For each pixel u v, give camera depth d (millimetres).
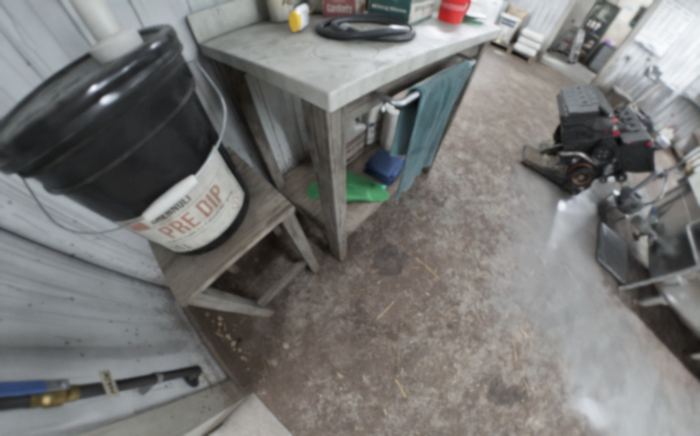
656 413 561
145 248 628
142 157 205
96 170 169
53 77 171
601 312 891
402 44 348
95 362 298
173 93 213
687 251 587
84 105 120
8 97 162
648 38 1491
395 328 899
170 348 558
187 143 259
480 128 1623
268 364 809
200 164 296
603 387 696
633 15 2216
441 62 496
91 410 221
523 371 784
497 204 1238
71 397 177
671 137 1856
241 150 735
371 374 805
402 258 1059
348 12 426
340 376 799
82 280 407
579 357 787
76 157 145
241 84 492
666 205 825
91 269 464
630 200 1055
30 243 297
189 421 389
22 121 117
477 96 1911
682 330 765
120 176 194
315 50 319
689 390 565
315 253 1062
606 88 2414
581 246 1103
